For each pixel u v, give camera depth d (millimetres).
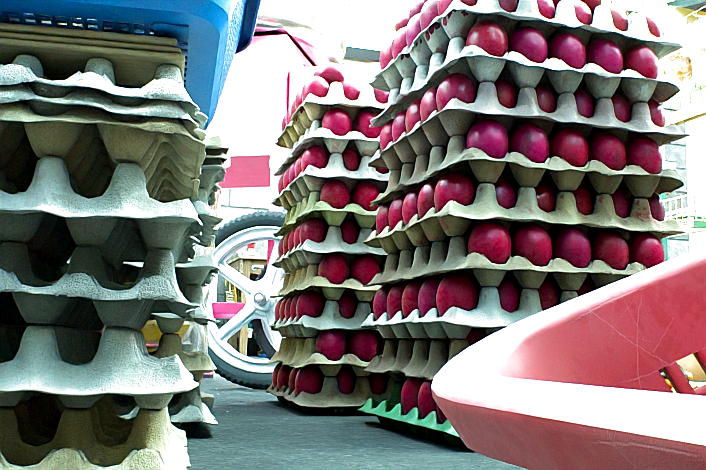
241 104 1838
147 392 497
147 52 557
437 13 908
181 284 1025
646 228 876
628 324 205
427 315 862
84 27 562
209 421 836
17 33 542
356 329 1147
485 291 822
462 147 855
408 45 971
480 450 147
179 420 827
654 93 948
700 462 87
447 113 854
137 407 827
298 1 1853
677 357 205
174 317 836
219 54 613
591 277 883
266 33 1851
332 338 1140
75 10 538
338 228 1176
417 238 935
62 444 517
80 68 581
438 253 886
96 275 537
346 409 1168
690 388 203
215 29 566
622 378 199
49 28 545
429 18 912
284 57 1830
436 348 874
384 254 1169
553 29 901
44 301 498
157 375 515
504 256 818
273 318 1712
